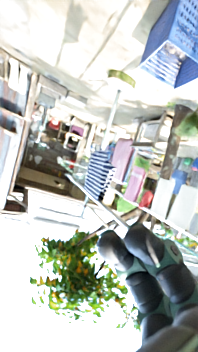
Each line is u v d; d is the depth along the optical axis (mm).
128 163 4924
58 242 3711
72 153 9329
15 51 3605
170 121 3588
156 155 3949
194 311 53
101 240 95
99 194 1652
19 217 10302
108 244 93
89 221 10024
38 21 2539
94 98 4206
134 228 88
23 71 4029
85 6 1999
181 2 1481
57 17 2309
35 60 3549
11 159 4481
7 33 3190
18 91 4201
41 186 8381
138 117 4399
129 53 2304
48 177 9246
